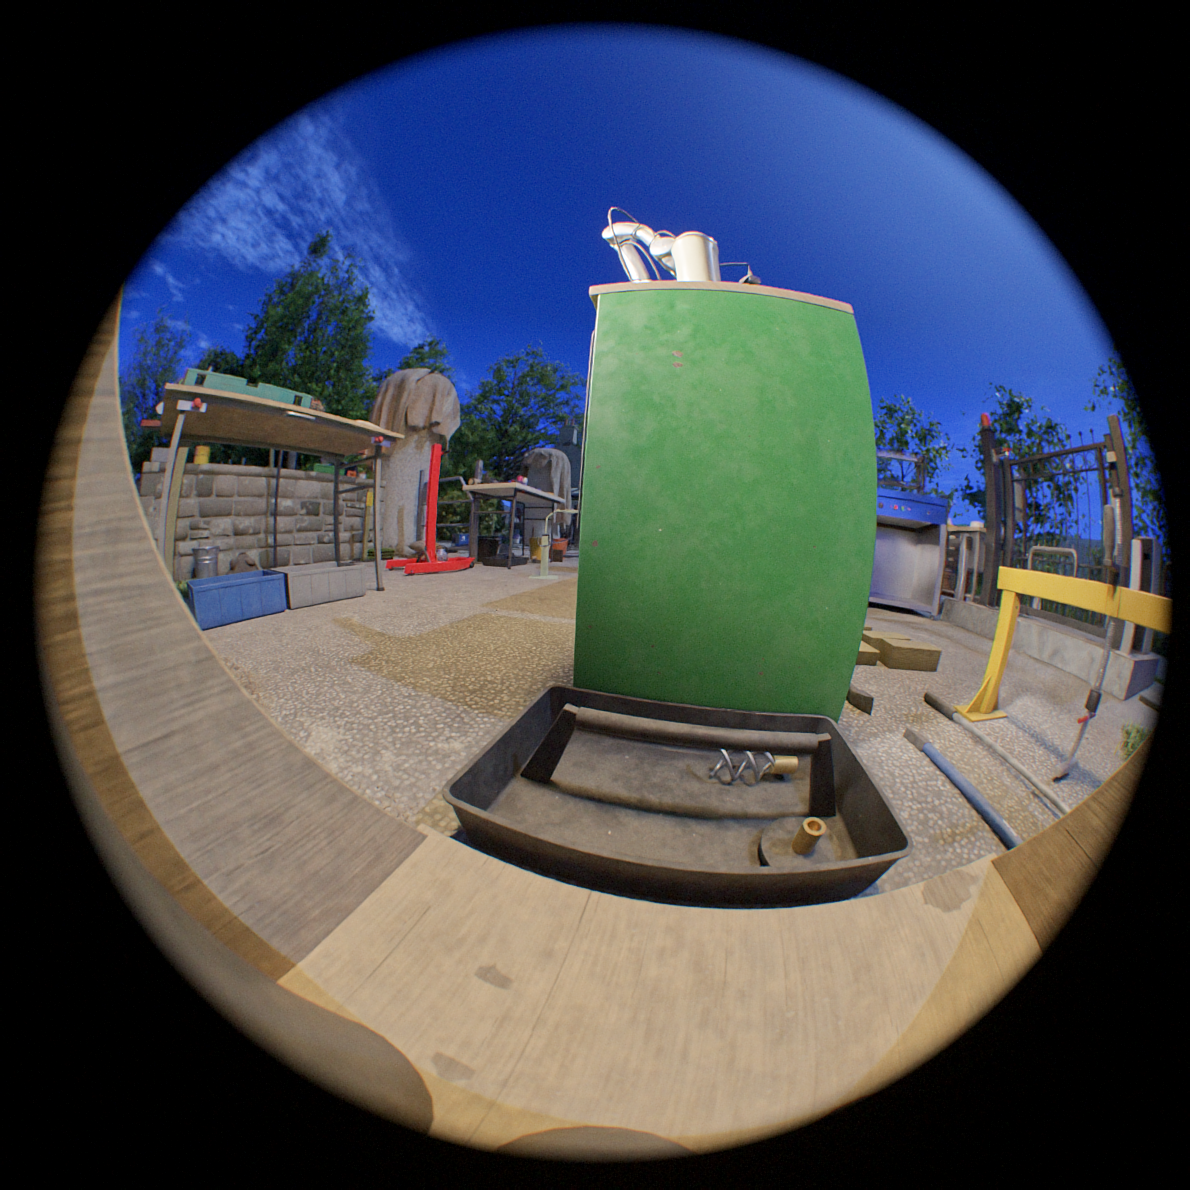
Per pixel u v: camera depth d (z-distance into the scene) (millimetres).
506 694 564
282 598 827
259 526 1739
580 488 546
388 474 3272
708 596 399
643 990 91
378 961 73
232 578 733
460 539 6855
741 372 342
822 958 83
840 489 332
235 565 1424
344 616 910
